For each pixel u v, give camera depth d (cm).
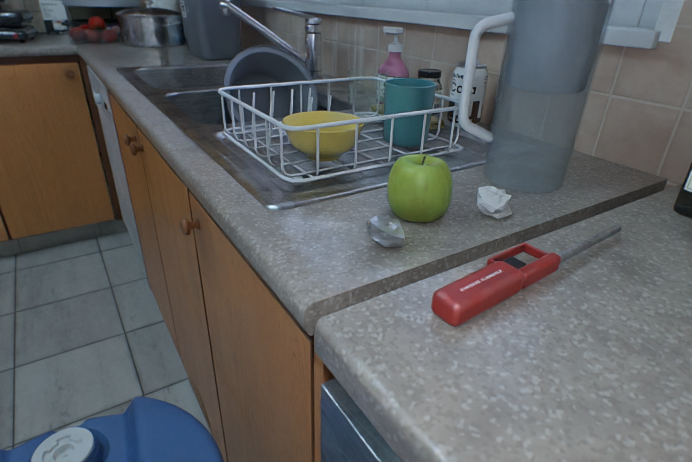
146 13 183.3
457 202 57.2
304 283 40.3
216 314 78.5
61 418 135.2
